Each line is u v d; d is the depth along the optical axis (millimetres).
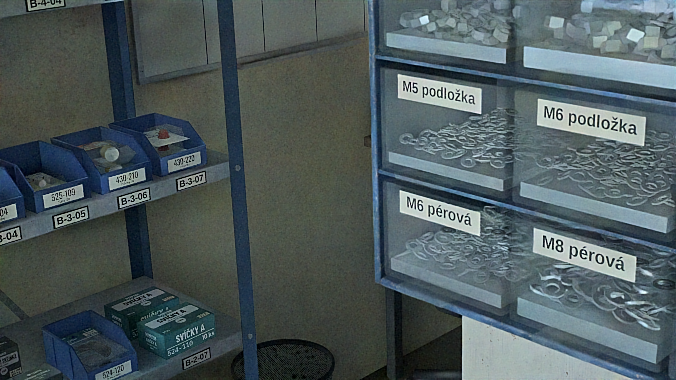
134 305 2018
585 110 565
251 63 2327
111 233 2225
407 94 661
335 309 2812
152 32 2174
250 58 2380
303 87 2544
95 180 1730
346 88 2655
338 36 2574
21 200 1620
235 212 1923
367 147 2763
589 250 587
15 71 1983
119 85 2142
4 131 1993
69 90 2076
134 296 2059
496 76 604
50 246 2123
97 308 2132
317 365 2575
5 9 1515
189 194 2357
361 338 2920
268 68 2447
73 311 2122
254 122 2452
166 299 2040
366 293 2893
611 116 553
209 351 1956
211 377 2532
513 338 850
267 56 2416
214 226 2433
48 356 1897
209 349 1955
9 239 1600
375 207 711
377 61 677
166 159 1808
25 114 2018
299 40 2482
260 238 2550
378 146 696
